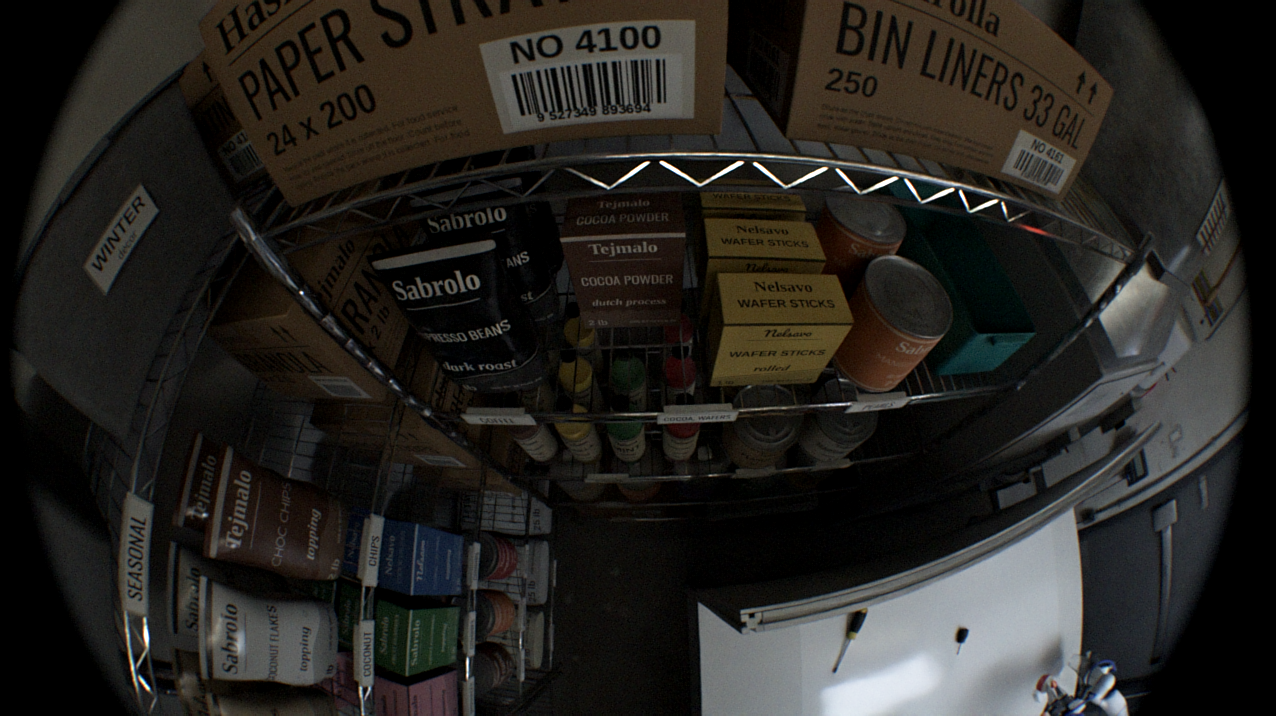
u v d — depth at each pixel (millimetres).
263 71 134
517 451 1267
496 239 488
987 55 126
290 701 225
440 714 515
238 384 597
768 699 718
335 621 380
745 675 769
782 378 548
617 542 1687
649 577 1588
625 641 1427
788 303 445
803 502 1504
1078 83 95
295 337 416
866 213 543
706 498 1598
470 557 803
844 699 672
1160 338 234
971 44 125
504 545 1082
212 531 234
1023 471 1218
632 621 1479
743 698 730
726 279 470
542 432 796
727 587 867
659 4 152
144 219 135
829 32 152
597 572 1614
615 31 167
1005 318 495
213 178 226
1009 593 699
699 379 1148
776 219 562
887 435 1151
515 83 193
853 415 783
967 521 1485
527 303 592
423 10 140
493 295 422
